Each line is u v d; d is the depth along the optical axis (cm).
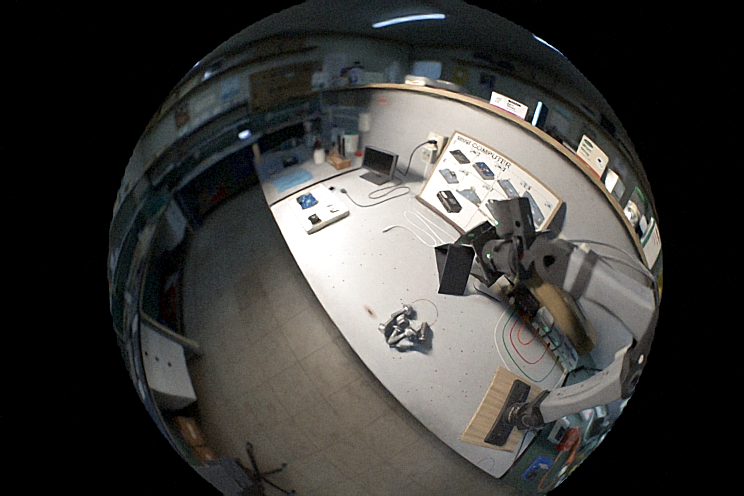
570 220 33.3
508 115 25.4
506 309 43.0
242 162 155.5
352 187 71.0
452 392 33.1
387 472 59.8
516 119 24.5
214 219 171.1
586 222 27.9
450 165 55.1
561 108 74.5
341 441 72.9
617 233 17.1
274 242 153.3
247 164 163.5
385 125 73.9
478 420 27.6
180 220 110.7
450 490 44.4
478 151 46.7
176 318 78.3
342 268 49.3
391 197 67.6
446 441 25.6
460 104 41.1
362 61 159.2
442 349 39.1
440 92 34.2
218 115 98.3
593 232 26.5
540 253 19.0
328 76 60.1
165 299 80.9
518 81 96.7
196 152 109.2
